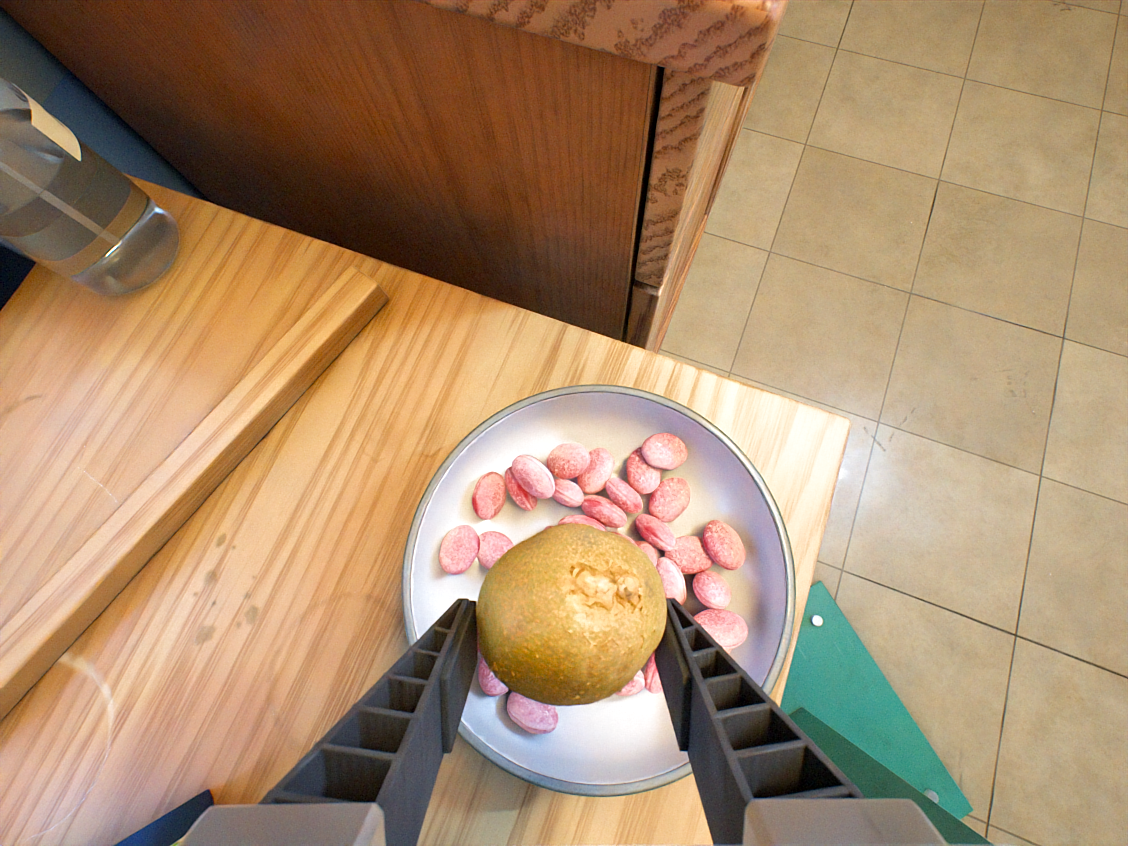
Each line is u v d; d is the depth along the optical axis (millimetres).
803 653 862
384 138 266
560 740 216
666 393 274
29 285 306
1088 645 863
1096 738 828
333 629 248
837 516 933
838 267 1067
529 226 292
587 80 188
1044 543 908
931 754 817
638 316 347
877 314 1036
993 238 1072
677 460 237
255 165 347
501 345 285
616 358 280
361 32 207
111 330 296
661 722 218
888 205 1102
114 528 246
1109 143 1122
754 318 1043
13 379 290
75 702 244
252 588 254
